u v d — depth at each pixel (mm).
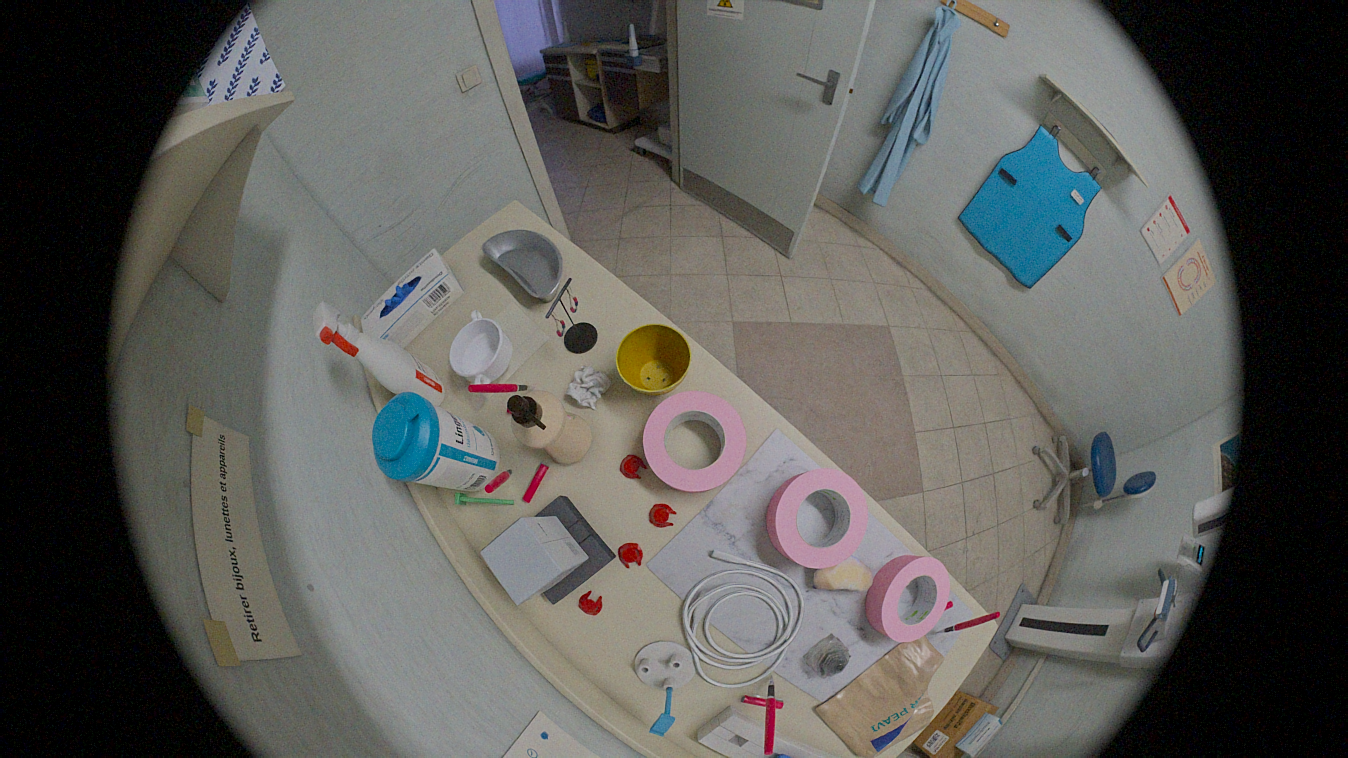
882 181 1300
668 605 372
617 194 1981
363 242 769
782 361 1487
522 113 905
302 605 94
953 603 327
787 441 452
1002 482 1180
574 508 412
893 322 1565
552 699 253
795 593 369
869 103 1118
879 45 801
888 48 783
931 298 1635
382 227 802
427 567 291
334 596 134
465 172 934
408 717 98
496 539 282
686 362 452
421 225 937
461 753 101
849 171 1553
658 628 358
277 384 201
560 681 280
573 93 2117
